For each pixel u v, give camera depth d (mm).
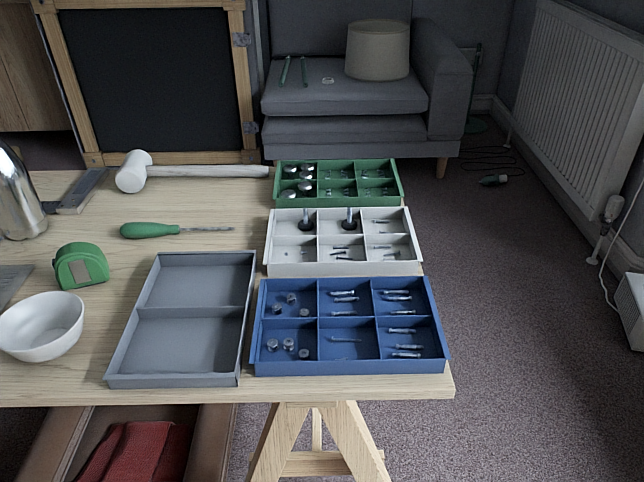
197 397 592
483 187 2249
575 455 1185
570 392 1332
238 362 603
